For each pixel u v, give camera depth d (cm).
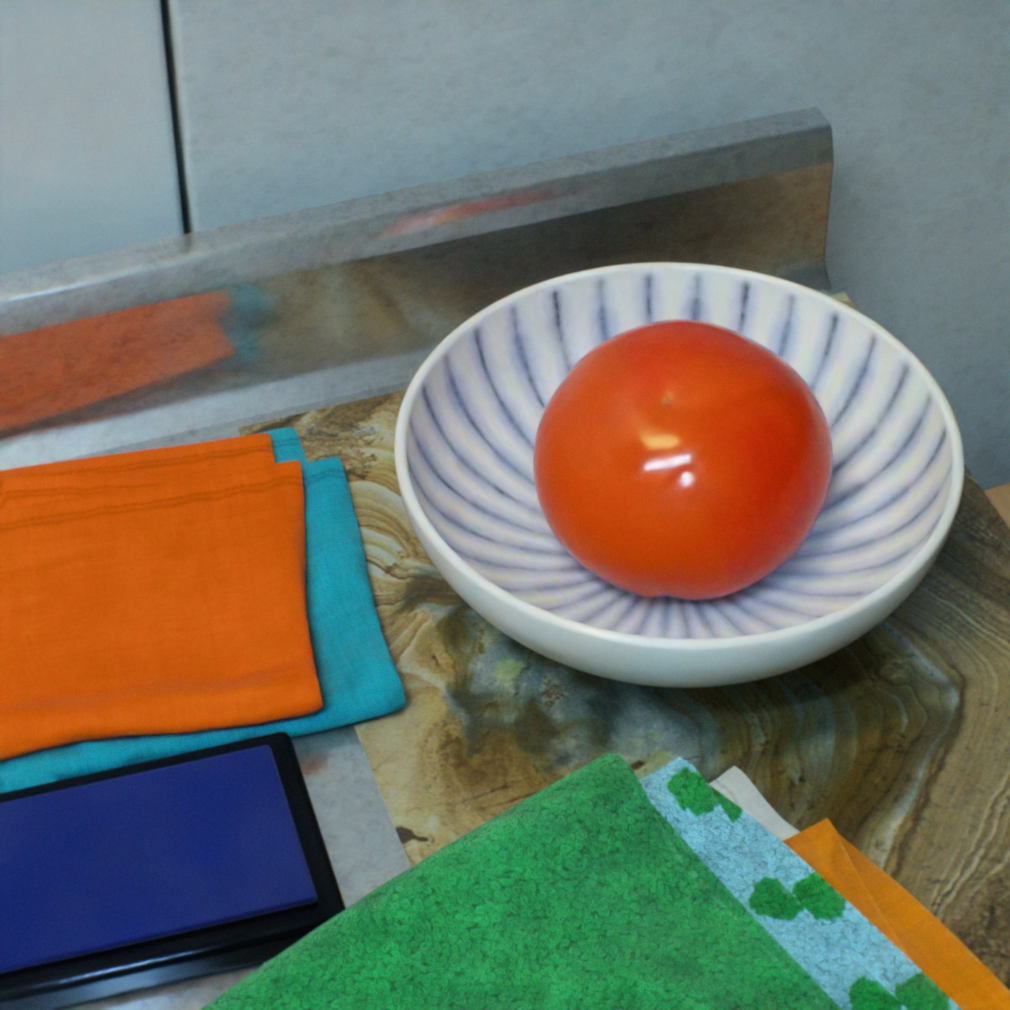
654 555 68.9
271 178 78.8
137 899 63.3
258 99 76.6
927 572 67.7
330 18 75.5
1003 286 93.3
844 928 62.8
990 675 70.8
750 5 80.5
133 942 62.4
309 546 74.2
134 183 77.1
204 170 77.7
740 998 58.7
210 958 62.6
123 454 77.5
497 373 75.2
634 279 76.1
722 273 75.8
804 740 69.1
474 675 71.0
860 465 74.0
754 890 63.1
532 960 58.9
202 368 78.4
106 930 62.5
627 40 79.8
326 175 79.5
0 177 75.3
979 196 89.8
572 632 64.8
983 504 76.1
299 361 79.5
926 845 66.2
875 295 91.4
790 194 81.8
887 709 69.9
